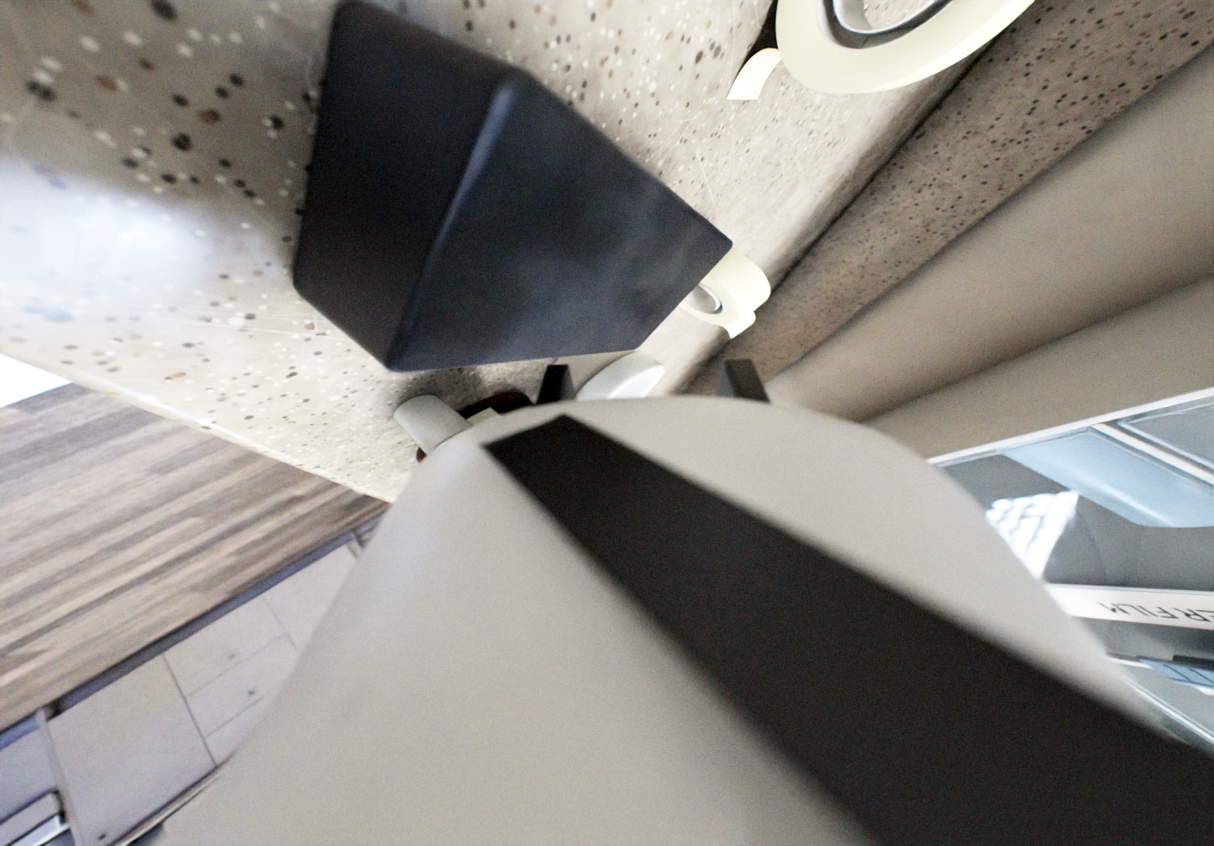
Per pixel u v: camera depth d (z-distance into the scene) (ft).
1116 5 0.651
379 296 0.227
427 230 0.191
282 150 0.217
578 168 0.204
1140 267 0.864
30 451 2.900
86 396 2.827
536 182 0.195
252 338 0.300
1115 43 0.674
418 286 0.207
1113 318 0.923
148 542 4.591
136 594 5.330
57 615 4.654
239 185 0.218
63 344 0.228
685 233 0.345
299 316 0.310
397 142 0.185
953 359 1.256
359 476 0.605
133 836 5.483
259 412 0.367
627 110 0.344
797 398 1.834
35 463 2.997
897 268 1.133
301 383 0.370
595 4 0.256
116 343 0.245
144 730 6.181
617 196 0.244
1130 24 0.654
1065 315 1.002
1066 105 0.750
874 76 0.330
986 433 0.842
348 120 0.199
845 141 0.712
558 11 0.246
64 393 2.721
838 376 1.596
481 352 0.296
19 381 0.663
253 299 0.276
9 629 4.337
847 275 1.241
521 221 0.210
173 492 4.171
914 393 1.425
